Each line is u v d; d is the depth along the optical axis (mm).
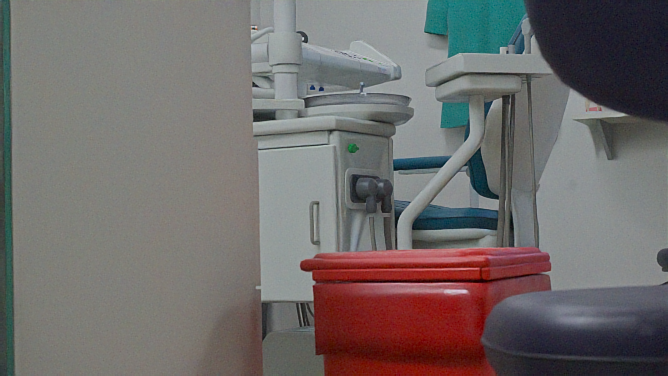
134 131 1395
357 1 5063
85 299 1294
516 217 3271
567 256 4654
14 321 1184
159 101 1448
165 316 1441
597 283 4601
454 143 4863
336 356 1530
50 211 1244
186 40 1512
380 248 3047
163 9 1464
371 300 1495
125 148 1377
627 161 4567
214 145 1567
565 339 737
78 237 1287
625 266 4558
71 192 1279
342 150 2909
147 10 1431
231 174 1607
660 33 654
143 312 1398
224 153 1591
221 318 1566
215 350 1549
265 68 3533
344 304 1512
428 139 4911
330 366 1536
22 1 1215
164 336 1437
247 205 1645
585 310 745
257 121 3189
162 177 1447
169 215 1459
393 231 3111
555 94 3280
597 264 4603
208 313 1536
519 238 3270
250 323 1639
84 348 1289
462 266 1453
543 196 4701
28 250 1209
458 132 4857
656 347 705
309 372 3471
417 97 4936
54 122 1256
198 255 1519
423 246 3293
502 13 4695
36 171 1226
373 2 5032
